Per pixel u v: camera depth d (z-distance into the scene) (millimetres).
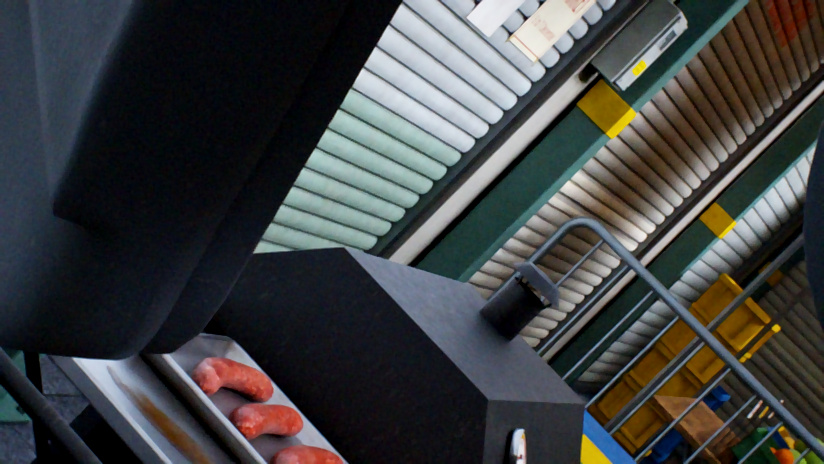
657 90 6969
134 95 108
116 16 107
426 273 2845
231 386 2313
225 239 119
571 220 6947
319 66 110
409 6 5210
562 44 6522
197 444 2070
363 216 6384
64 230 119
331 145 5588
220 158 113
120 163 112
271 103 110
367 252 6729
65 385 4977
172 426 2052
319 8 105
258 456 2117
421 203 6701
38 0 123
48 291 122
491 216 6959
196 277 122
